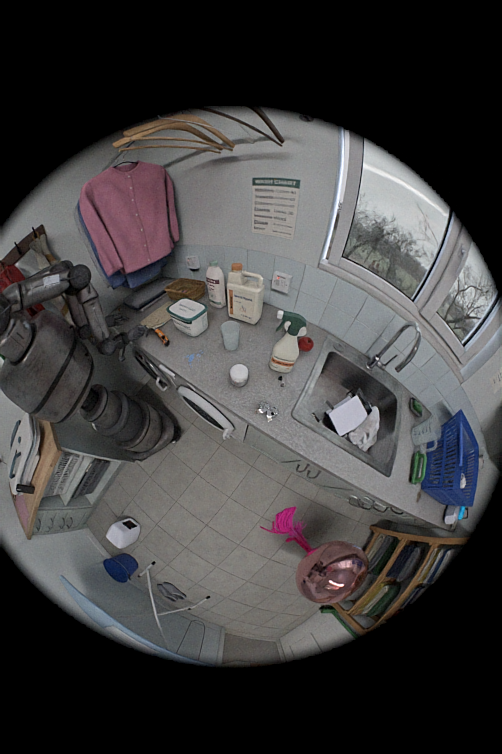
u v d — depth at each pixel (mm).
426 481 264
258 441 899
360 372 613
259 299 602
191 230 625
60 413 363
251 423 506
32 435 365
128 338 553
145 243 520
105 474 1014
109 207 232
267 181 253
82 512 718
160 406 1512
